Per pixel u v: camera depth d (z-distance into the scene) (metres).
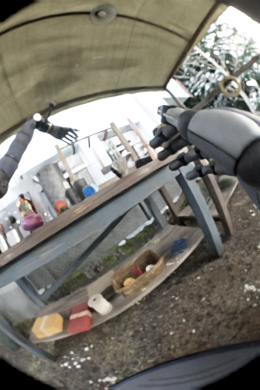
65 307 0.547
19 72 0.448
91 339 0.372
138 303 0.599
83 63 0.770
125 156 0.551
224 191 0.907
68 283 0.915
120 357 0.220
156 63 1.149
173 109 0.080
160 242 0.872
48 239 0.353
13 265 0.281
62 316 0.453
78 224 0.397
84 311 0.440
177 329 0.304
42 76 0.649
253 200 0.061
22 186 0.532
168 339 0.267
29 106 0.851
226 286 0.373
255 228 0.524
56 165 0.606
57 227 0.338
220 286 0.399
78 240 0.387
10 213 0.479
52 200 0.554
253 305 0.173
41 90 0.783
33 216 0.370
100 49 0.688
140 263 0.690
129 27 0.506
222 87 0.896
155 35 0.667
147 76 1.366
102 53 0.746
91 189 0.451
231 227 0.659
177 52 1.017
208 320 0.266
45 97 0.895
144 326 0.401
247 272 0.344
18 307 0.601
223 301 0.309
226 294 0.332
